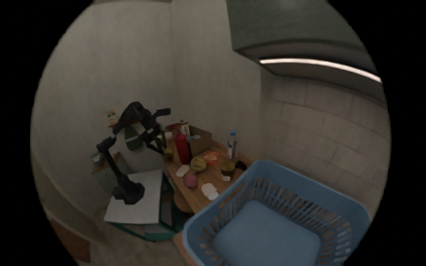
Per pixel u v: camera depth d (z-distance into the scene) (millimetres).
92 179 691
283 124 367
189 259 160
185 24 540
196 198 390
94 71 427
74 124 423
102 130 736
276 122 393
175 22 622
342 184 149
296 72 198
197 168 496
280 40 75
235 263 141
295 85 259
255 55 154
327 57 52
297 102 281
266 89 377
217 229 235
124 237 550
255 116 485
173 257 509
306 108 258
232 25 109
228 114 640
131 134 986
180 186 453
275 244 164
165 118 1286
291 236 165
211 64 570
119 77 685
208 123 868
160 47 826
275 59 138
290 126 341
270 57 143
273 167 268
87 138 598
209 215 178
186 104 1092
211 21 369
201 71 678
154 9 429
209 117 824
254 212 298
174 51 888
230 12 90
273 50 112
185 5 386
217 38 425
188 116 1157
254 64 362
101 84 560
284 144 390
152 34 662
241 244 197
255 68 369
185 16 478
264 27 76
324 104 189
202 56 597
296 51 86
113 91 700
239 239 214
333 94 145
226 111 644
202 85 738
